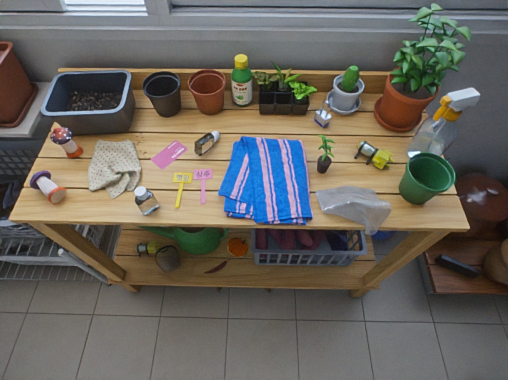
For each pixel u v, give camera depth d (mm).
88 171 805
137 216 739
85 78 874
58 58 915
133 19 825
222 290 1420
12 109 867
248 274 1260
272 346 1299
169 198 765
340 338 1314
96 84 891
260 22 825
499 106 1039
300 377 1240
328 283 1240
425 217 736
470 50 864
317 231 1298
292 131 876
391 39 841
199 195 769
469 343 1302
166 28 834
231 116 907
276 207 715
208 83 910
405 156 830
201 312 1370
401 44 853
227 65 926
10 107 858
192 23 831
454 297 1400
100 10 821
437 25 696
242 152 813
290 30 828
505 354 1280
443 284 1275
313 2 813
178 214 742
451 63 686
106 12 823
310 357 1277
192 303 1390
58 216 739
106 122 825
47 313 1370
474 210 1163
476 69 917
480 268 1309
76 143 857
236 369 1255
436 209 747
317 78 914
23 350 1292
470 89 658
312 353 1285
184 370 1254
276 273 1262
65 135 766
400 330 1329
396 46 859
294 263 1255
